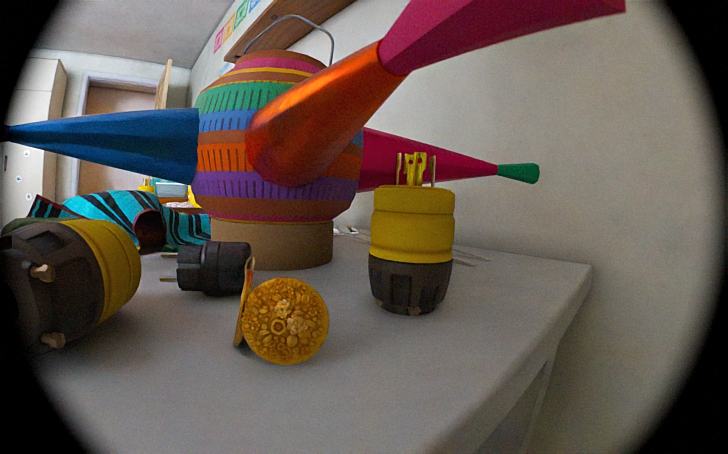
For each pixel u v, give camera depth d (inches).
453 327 7.31
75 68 91.10
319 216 12.93
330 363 5.43
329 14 36.05
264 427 3.48
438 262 7.77
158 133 9.87
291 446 3.19
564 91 16.81
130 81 109.56
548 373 14.56
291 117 6.34
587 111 15.78
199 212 31.66
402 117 27.67
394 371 5.24
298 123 6.16
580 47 15.63
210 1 76.29
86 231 4.86
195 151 10.75
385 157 13.90
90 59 95.04
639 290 13.37
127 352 4.60
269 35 41.50
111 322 5.60
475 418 4.12
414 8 2.64
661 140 12.44
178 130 10.31
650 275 12.93
